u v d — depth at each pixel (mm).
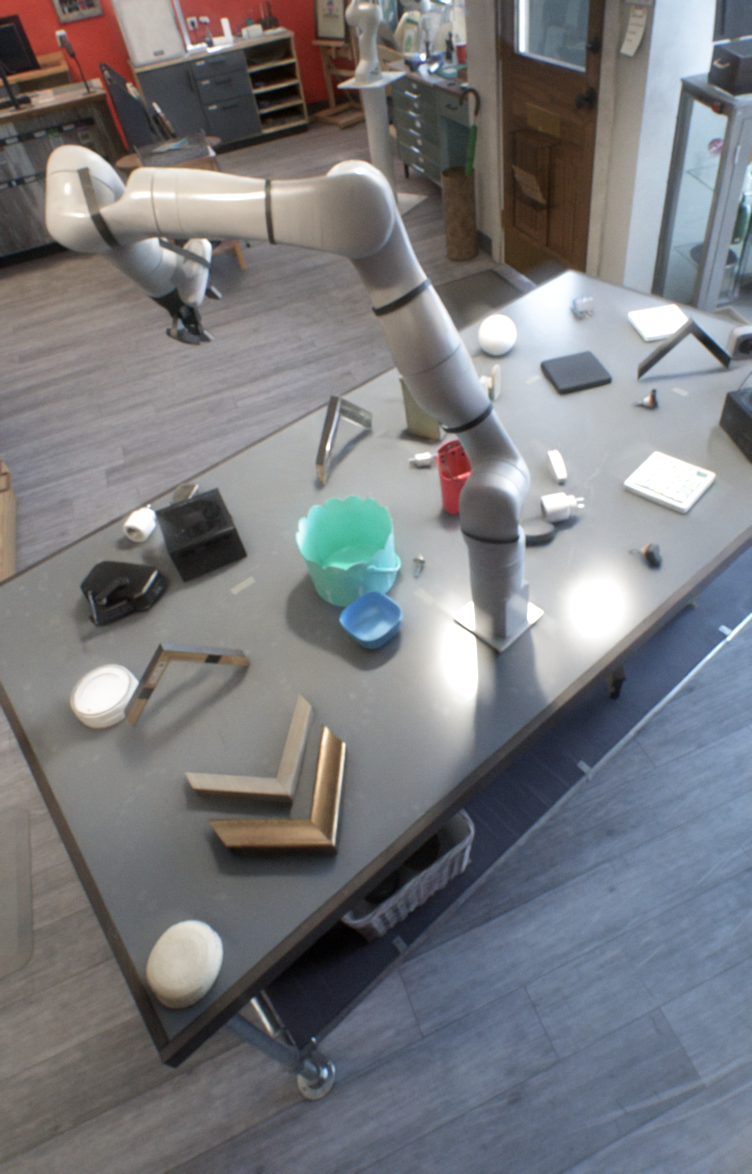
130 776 1099
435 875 1398
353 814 1008
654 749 1926
